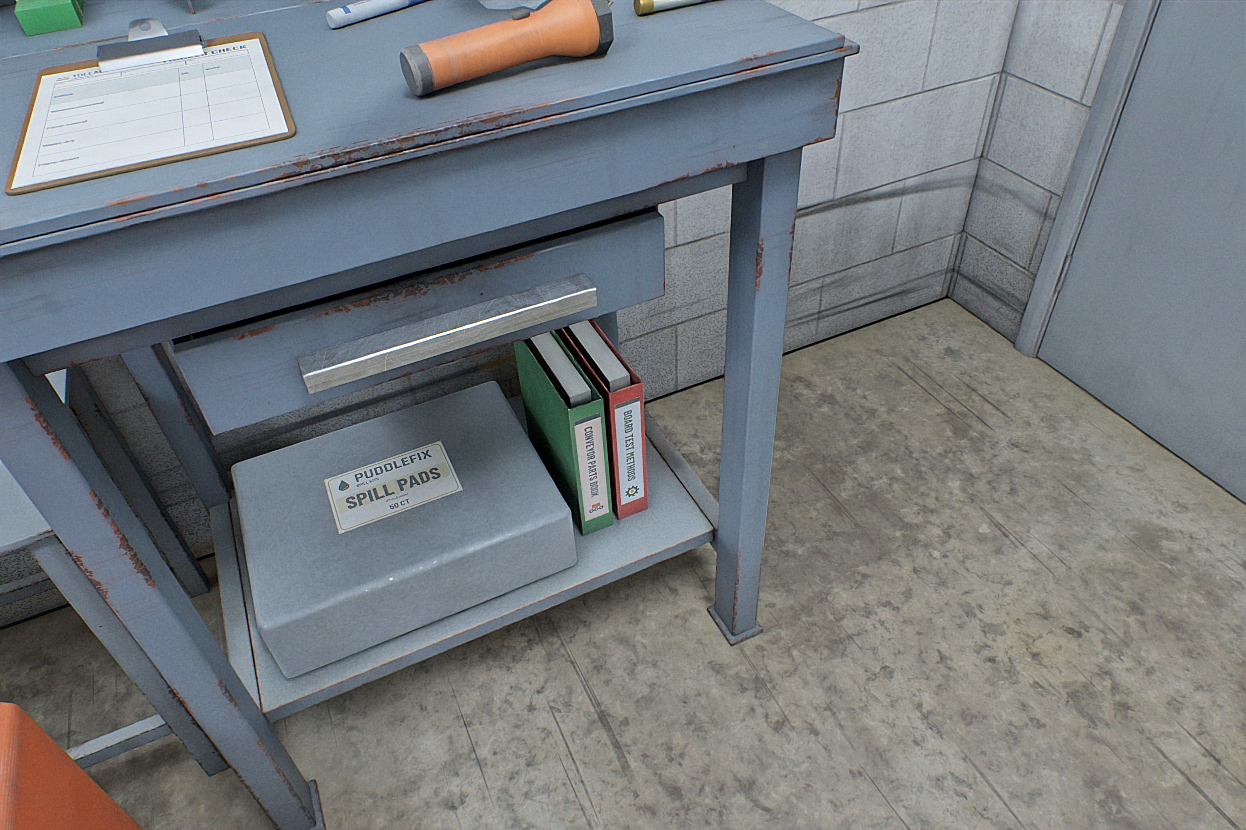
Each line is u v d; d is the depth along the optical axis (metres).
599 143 0.791
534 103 0.727
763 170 0.941
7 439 0.753
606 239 0.920
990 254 2.121
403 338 0.859
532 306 0.891
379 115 0.756
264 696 1.263
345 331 0.851
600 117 0.776
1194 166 1.591
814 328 2.155
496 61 0.785
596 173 0.809
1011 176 1.984
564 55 0.826
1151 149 1.658
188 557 1.620
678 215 1.761
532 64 0.832
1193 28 1.515
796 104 0.861
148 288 0.694
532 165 0.775
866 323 2.232
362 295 0.847
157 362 1.359
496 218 0.792
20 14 0.976
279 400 0.865
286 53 0.896
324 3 1.028
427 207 0.756
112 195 0.663
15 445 0.760
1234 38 1.459
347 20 0.948
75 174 0.686
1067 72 1.765
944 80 1.853
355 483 1.389
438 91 0.792
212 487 1.542
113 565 0.879
